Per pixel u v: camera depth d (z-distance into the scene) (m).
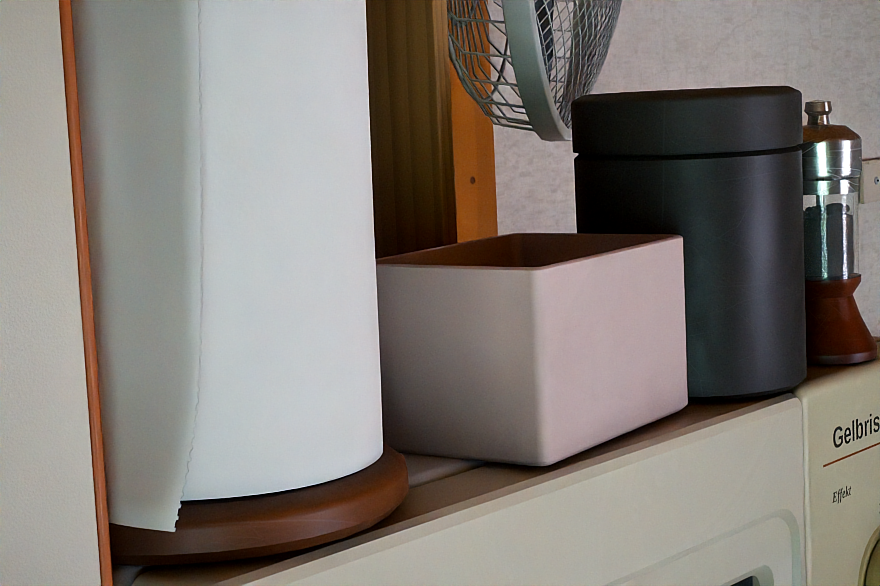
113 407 0.472
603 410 0.610
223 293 0.479
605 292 0.609
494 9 1.073
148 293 0.467
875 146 1.469
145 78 0.462
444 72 0.715
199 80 0.455
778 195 0.683
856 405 0.745
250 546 0.481
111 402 0.473
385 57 0.729
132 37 0.462
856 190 0.755
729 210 0.673
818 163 0.746
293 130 0.485
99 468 0.449
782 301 0.689
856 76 1.438
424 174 0.723
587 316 0.598
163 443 0.463
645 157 0.677
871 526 0.760
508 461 0.587
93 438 0.447
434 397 0.600
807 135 0.748
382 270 0.605
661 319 0.646
